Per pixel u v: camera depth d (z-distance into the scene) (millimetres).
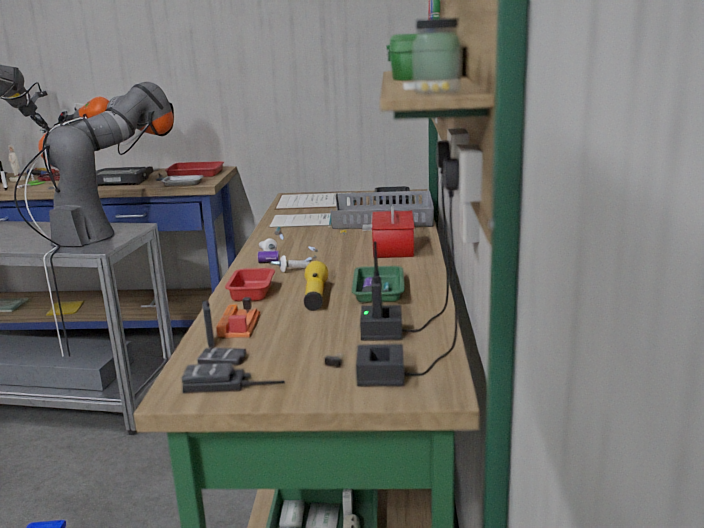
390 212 2141
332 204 2615
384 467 1334
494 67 1010
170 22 3361
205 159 3578
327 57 3379
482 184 1172
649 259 514
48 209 3232
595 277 652
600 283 637
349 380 1319
